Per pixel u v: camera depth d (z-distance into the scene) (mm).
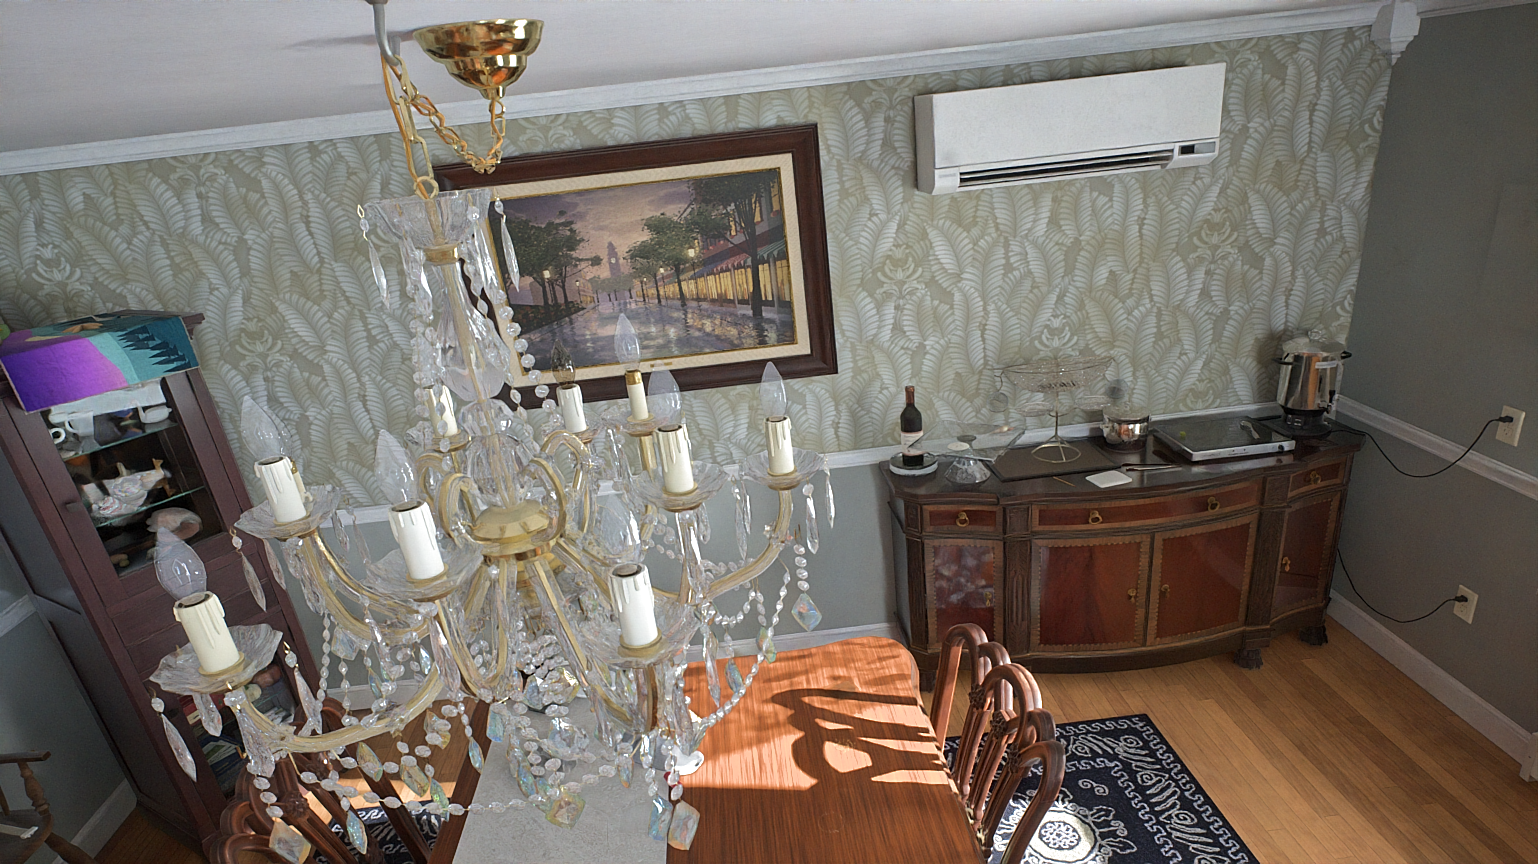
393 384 3001
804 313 2960
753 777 1877
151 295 2833
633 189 2777
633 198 2788
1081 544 2899
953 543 2988
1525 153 2373
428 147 2705
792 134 2707
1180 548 2911
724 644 3502
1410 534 2975
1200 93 2568
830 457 3185
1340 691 3022
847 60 2614
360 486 3144
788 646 3518
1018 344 3078
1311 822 2521
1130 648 3073
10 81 1015
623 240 2838
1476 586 2732
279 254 2806
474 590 841
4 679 2662
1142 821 2581
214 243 2781
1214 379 3176
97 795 2961
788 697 2120
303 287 2852
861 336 3032
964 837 1668
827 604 3465
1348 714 2914
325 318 2897
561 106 2668
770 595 3432
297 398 3000
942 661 2020
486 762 2008
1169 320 3075
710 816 1785
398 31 958
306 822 1800
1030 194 2872
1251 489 2882
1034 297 3013
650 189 2780
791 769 1888
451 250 745
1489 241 2520
